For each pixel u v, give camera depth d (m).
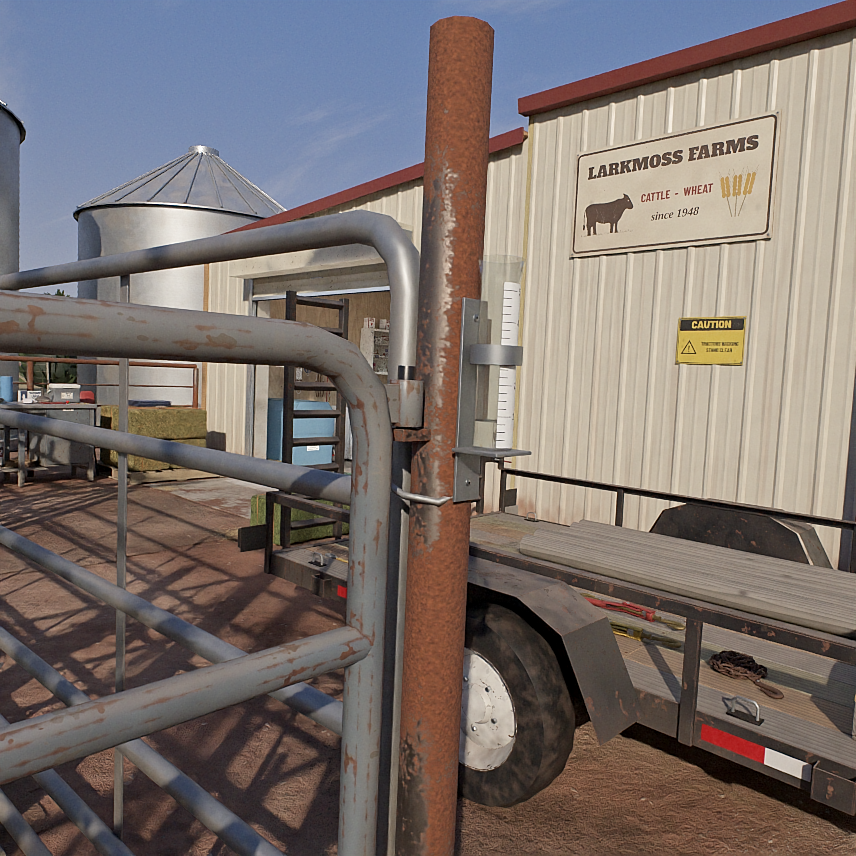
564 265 5.519
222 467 1.064
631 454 5.154
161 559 4.920
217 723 2.696
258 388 8.631
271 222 8.169
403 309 0.804
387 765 0.844
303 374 10.612
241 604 4.061
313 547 3.580
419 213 6.618
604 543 3.461
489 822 2.169
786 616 2.704
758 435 4.532
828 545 4.263
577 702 3.009
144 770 1.261
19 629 3.539
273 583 4.485
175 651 3.354
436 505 0.758
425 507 0.764
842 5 4.033
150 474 7.987
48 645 3.358
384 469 0.701
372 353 11.201
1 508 6.300
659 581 3.059
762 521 3.600
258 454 8.709
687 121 4.812
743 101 4.552
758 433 4.532
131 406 8.383
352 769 0.719
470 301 0.744
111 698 0.538
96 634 3.519
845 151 4.144
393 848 0.855
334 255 6.920
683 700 1.962
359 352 0.671
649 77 4.888
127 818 2.111
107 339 0.497
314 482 0.919
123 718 0.530
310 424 9.396
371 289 6.947
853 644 1.677
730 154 4.592
